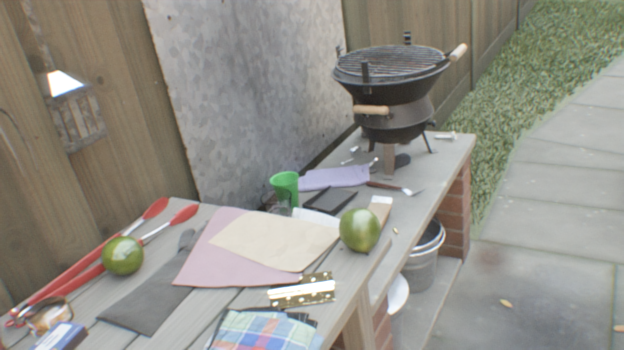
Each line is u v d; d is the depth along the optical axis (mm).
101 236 1018
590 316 1573
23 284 884
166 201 1081
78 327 738
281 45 1436
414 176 1521
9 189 837
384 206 1309
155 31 1036
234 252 877
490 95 3426
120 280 865
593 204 2111
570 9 5412
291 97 1513
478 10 3543
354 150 1668
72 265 965
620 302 1606
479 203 2205
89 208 986
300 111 1567
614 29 4444
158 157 1125
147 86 1071
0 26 796
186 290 802
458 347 1539
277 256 858
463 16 3215
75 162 947
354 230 798
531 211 2132
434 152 1642
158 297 794
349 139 1851
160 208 1067
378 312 1130
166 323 748
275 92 1437
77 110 867
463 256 1860
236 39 1262
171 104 1127
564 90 3273
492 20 3980
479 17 3580
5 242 847
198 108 1172
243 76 1303
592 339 1493
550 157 2532
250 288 793
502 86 3556
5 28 802
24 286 886
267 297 767
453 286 1787
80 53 931
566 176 2345
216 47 1201
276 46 1416
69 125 858
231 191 1314
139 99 1061
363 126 1505
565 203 2149
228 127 1274
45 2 855
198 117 1175
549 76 3572
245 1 1275
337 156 1732
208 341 689
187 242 920
